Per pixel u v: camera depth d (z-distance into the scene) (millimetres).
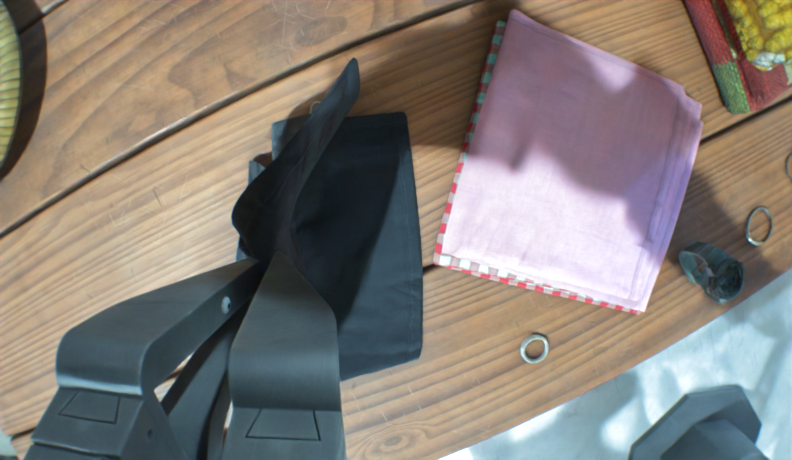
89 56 254
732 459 361
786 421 455
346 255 283
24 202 263
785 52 190
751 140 296
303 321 86
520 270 285
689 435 420
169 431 78
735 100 267
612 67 274
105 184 267
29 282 271
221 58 262
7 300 271
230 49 262
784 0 179
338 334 290
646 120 279
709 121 291
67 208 267
